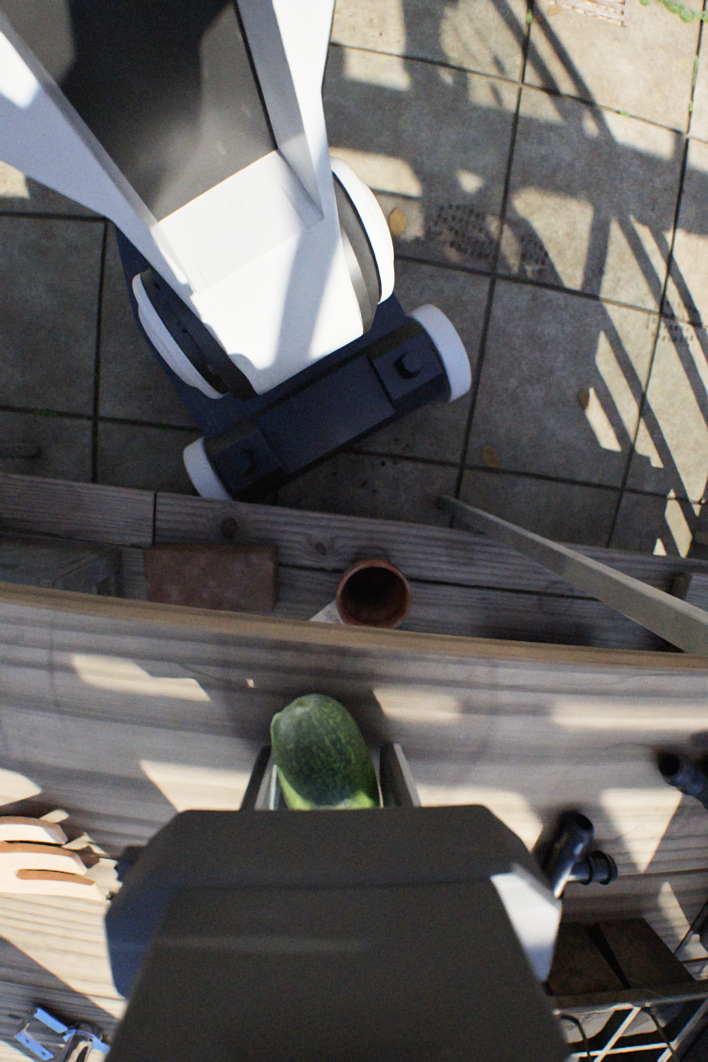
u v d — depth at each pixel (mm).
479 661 174
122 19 125
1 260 816
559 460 963
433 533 699
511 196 833
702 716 188
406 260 861
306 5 117
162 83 152
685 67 773
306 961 69
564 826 189
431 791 189
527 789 192
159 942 71
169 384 891
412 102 783
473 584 742
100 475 927
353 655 171
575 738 186
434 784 188
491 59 767
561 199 836
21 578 515
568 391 929
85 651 166
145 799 184
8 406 884
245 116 184
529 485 973
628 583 338
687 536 1020
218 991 63
